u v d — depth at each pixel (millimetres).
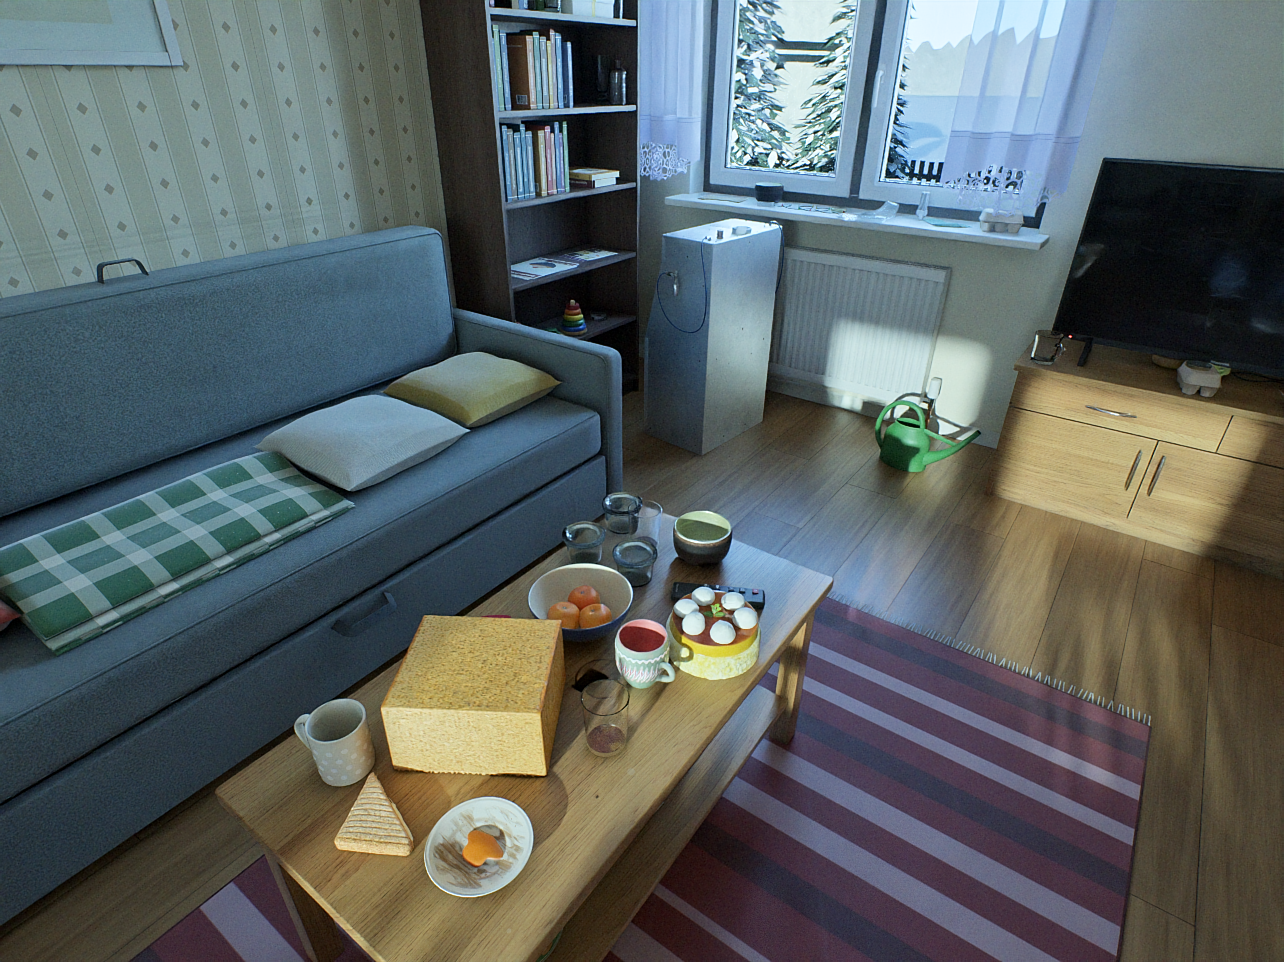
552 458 2113
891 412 3201
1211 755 1651
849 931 1300
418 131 2458
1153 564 2297
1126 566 2286
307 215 2235
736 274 2671
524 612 1367
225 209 2040
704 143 3333
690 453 2933
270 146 2087
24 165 1663
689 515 1536
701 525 1554
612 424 2316
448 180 2564
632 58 2803
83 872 1386
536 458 2053
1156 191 2141
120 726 1314
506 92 2385
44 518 1668
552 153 2633
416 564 1816
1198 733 1707
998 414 2942
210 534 1524
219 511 1591
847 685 1823
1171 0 2160
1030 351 2492
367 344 2234
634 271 3207
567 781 1043
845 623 2028
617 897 1209
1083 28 2105
